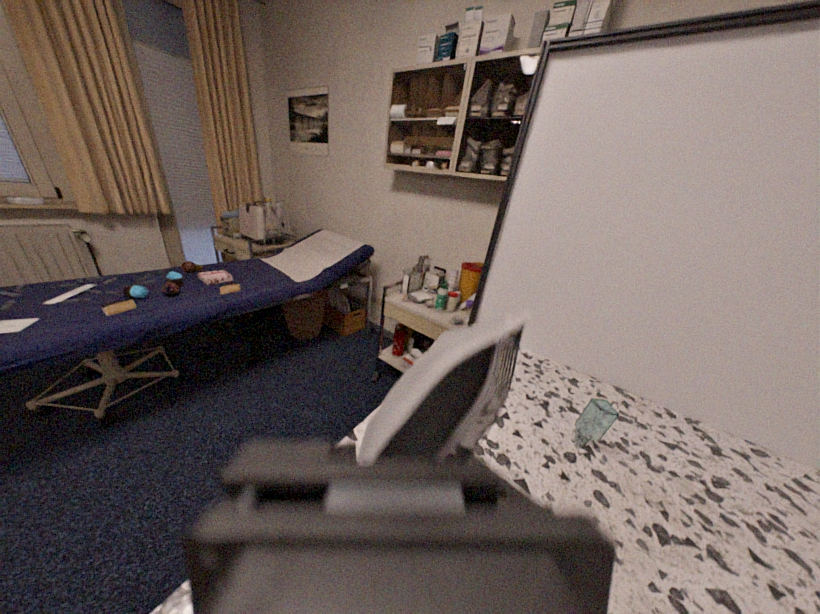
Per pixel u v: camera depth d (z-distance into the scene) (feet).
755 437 2.090
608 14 3.217
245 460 0.275
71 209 5.788
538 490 1.525
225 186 7.592
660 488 1.639
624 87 1.971
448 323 4.418
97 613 2.486
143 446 3.933
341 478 0.254
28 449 3.688
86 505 3.209
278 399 5.067
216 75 6.629
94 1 4.892
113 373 4.567
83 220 5.977
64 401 4.429
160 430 4.193
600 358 2.575
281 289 4.854
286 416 4.743
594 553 0.201
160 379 5.126
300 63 6.816
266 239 7.001
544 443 1.833
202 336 6.527
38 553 2.789
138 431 4.130
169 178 7.116
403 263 6.608
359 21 5.513
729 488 1.704
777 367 1.918
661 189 2.008
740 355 2.011
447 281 5.681
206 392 4.990
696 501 1.593
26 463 3.529
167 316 3.589
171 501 3.360
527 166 2.480
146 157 6.180
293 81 7.147
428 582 0.179
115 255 6.581
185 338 6.368
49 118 4.977
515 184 2.582
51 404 4.005
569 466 1.695
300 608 0.165
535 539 0.199
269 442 0.303
